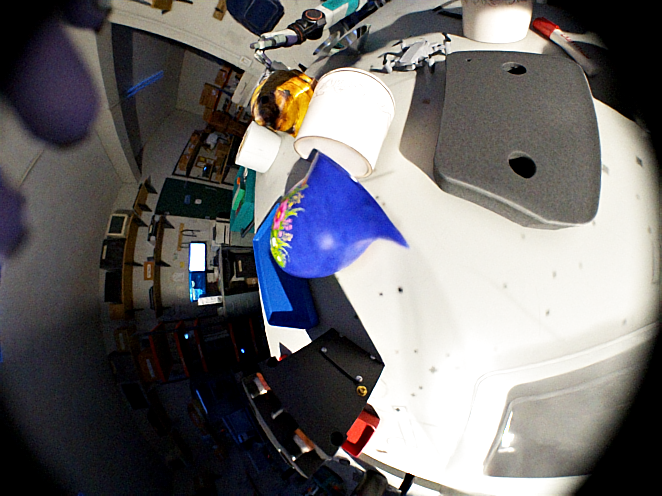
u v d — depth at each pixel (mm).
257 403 58
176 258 1533
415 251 105
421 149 90
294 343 242
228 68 987
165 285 1310
